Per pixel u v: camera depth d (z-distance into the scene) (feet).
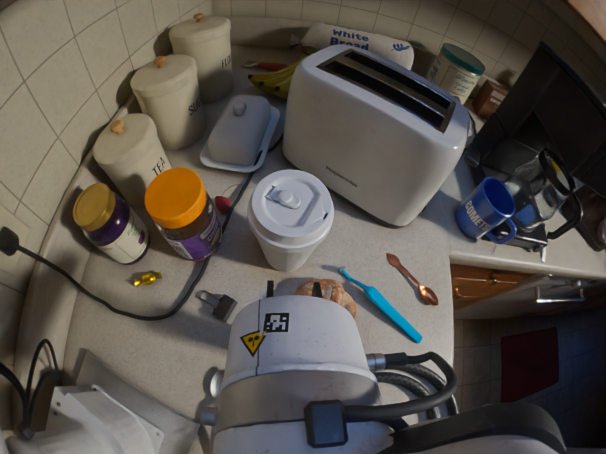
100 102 1.006
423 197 1.101
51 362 0.707
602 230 1.457
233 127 1.328
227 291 1.133
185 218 0.850
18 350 0.521
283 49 2.205
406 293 1.228
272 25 1.985
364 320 1.146
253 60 2.006
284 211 0.848
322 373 0.282
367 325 1.136
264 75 1.656
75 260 0.966
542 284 2.026
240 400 0.262
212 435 0.794
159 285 1.095
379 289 1.223
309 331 0.385
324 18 1.953
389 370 1.046
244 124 1.346
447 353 1.099
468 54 1.727
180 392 0.891
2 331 0.470
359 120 0.962
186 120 1.324
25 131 0.561
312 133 1.161
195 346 0.999
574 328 4.268
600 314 4.539
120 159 0.913
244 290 1.146
